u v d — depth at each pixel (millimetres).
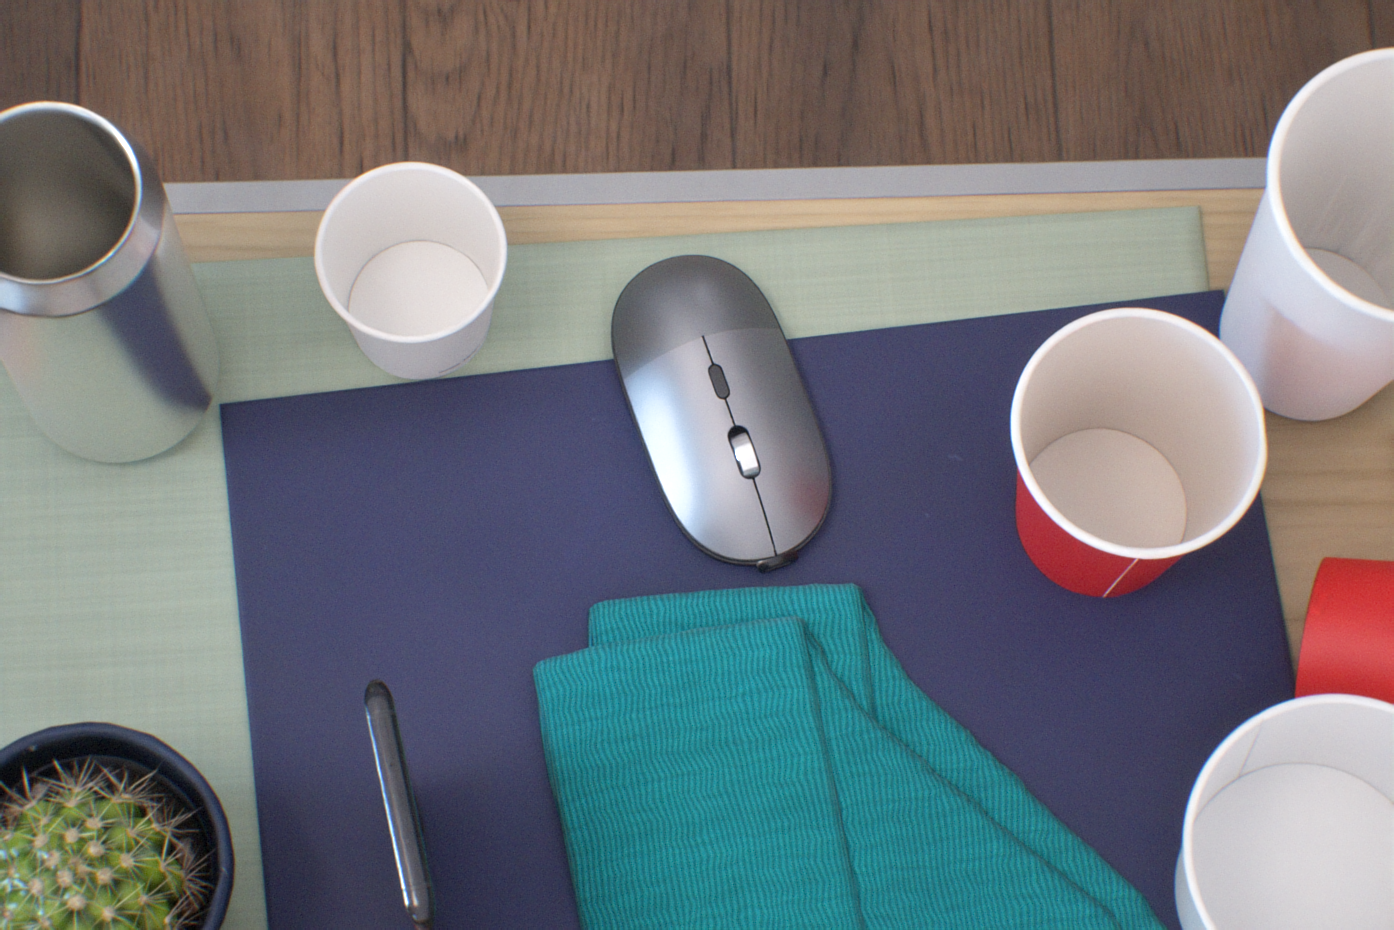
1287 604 1143
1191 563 1144
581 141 2003
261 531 1140
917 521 1146
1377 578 1089
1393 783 1102
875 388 1159
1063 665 1133
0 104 2001
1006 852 1107
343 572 1136
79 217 1104
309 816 1113
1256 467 1056
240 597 1133
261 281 1167
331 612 1132
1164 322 1070
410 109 2006
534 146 2001
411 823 953
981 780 1117
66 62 2010
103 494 1144
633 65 2017
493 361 1161
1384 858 1108
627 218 1177
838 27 2027
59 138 1042
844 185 1182
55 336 1016
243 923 1104
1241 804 1112
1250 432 1068
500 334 1163
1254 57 2028
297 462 1147
